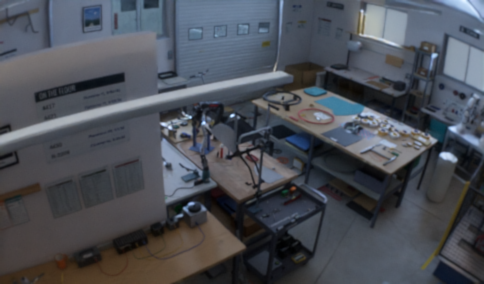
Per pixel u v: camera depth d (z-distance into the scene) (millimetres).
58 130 1394
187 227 2847
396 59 6505
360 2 6985
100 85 2114
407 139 4513
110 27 5356
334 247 3879
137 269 2389
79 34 5060
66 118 1477
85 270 2305
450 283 3164
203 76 6883
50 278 2161
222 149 3748
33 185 2033
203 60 6731
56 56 1851
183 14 6079
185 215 2856
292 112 5123
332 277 3465
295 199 3363
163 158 3623
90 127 1491
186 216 2845
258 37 7348
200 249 2630
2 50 4245
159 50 6115
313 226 4208
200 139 4150
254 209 3164
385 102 7224
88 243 2510
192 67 6637
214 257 2564
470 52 5349
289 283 3395
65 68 1920
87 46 1957
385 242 3939
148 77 2316
